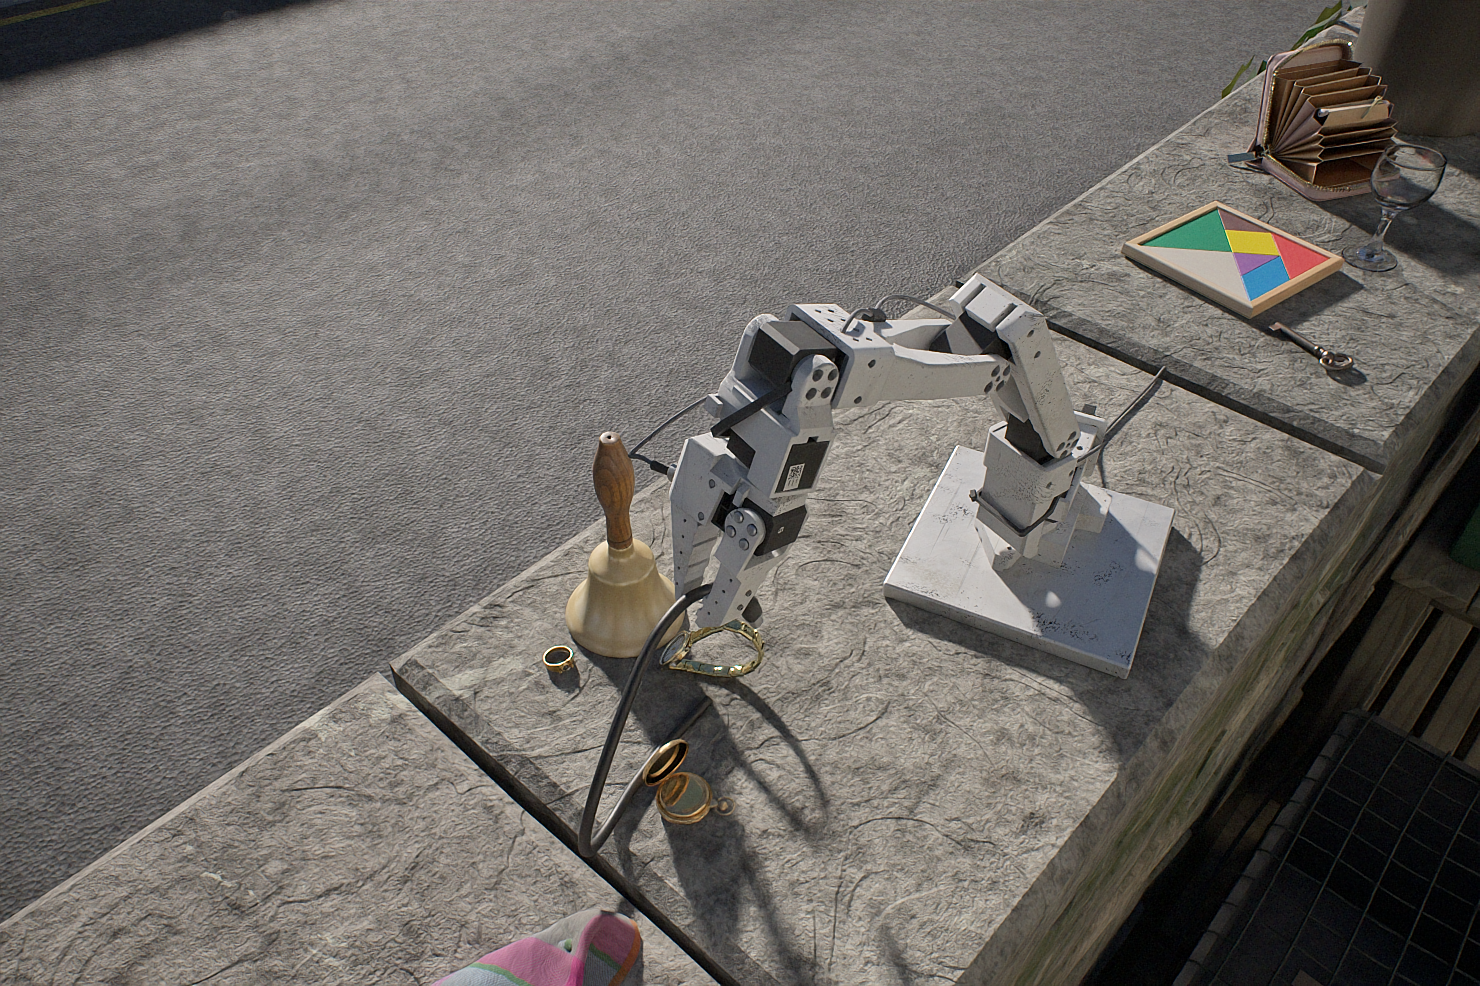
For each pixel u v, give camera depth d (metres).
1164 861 1.404
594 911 0.615
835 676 0.757
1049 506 0.760
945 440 0.943
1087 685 0.755
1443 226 1.218
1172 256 1.144
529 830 0.673
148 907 0.632
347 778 0.695
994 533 0.819
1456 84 1.322
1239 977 1.589
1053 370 0.656
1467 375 1.118
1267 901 1.673
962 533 0.840
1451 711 1.839
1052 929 0.893
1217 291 1.096
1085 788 0.697
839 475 0.908
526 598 0.806
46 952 0.614
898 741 0.718
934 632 0.786
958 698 0.744
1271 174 1.297
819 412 0.548
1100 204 1.247
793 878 0.650
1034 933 0.662
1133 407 0.979
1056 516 0.788
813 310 0.570
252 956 0.613
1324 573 1.128
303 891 0.640
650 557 0.761
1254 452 0.938
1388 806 1.548
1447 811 1.491
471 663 0.762
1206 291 1.105
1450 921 1.573
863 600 0.807
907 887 0.646
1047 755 0.714
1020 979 0.903
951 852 0.663
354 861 0.654
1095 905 1.053
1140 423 0.963
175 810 0.682
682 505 0.599
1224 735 1.214
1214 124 1.394
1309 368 1.027
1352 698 1.605
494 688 0.747
